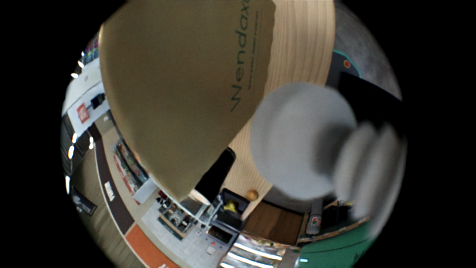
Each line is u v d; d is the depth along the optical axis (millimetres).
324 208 1252
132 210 1873
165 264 1068
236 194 475
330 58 93
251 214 1875
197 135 67
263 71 140
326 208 1221
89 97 550
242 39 64
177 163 58
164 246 1465
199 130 67
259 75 130
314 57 107
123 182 2398
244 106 123
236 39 59
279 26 101
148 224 1765
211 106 69
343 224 627
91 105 593
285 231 1563
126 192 2197
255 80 124
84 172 1764
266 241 1587
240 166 341
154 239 1516
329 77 450
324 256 50
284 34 107
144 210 2013
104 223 1043
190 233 1891
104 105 891
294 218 1749
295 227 1595
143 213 1940
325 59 98
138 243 1220
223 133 100
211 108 70
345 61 320
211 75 56
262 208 1966
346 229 518
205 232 1581
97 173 2194
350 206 858
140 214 1886
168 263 1120
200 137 70
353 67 303
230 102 90
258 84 140
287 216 1801
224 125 96
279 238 1467
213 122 78
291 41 109
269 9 73
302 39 98
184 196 71
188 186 73
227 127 103
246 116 141
